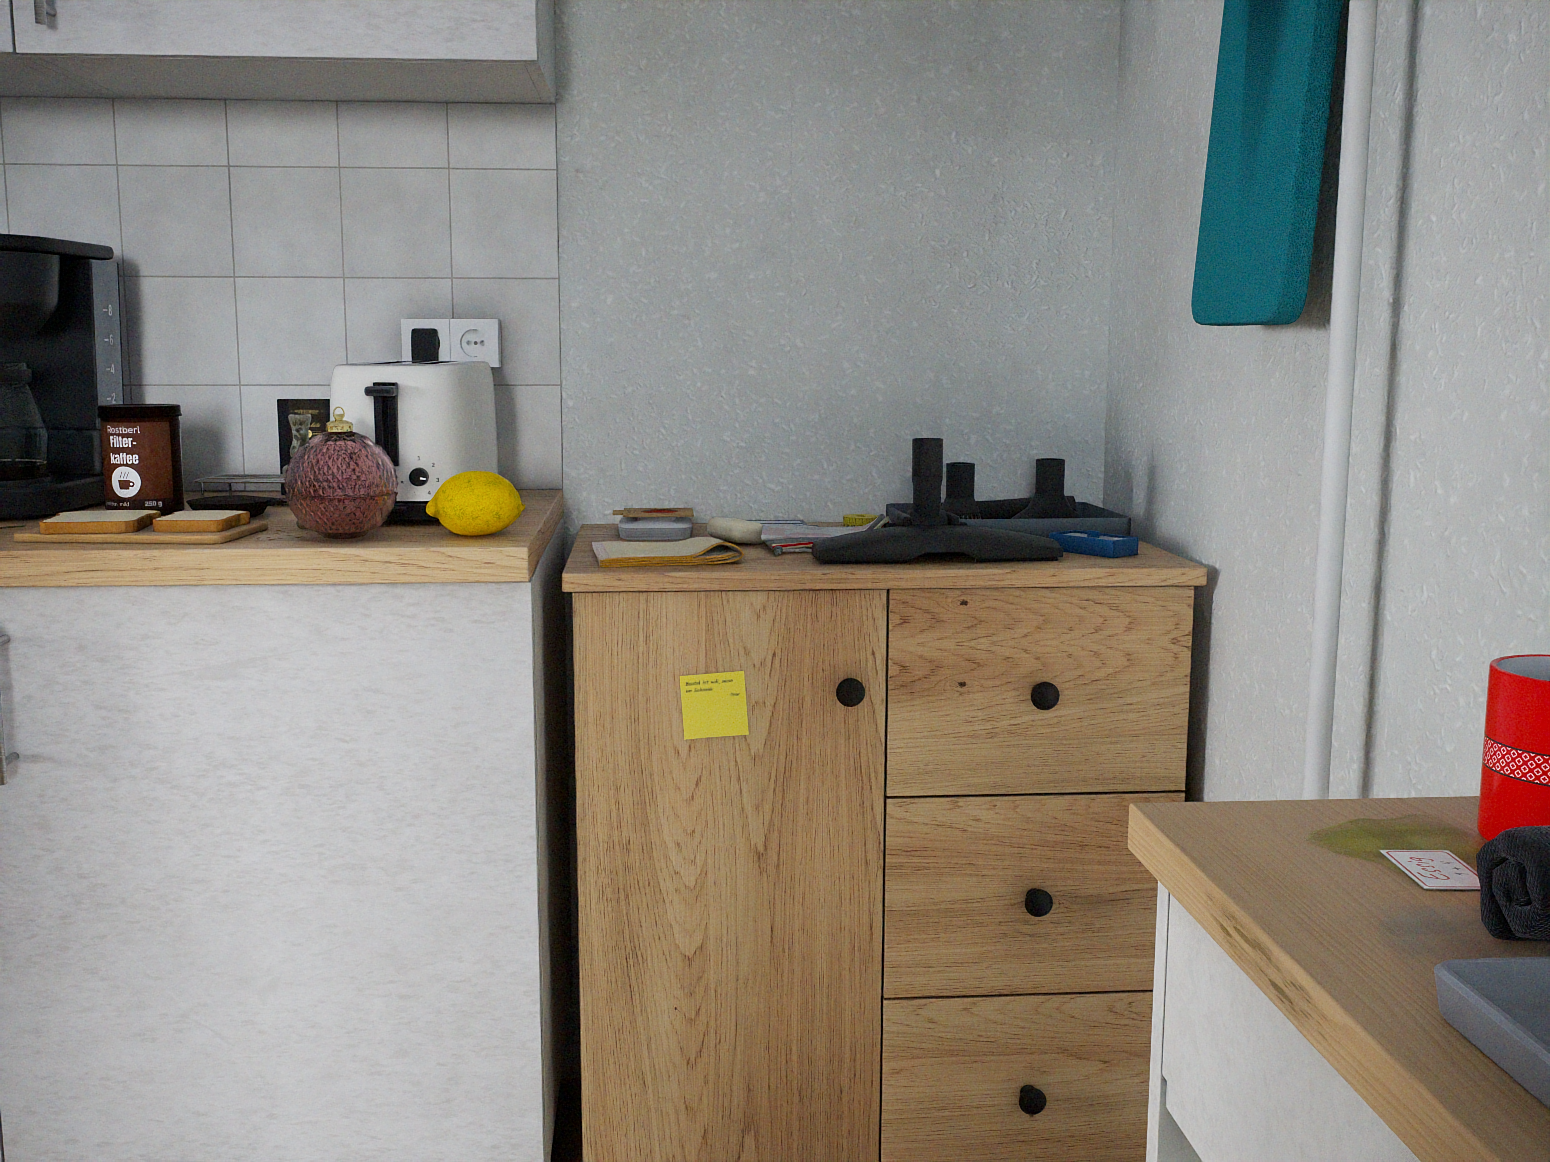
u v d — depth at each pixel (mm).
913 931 1848
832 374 2206
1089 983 1876
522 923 1694
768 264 2175
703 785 1801
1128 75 2124
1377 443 1403
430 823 1669
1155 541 2028
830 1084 1871
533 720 1660
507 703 1654
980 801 1829
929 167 2171
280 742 1643
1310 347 1544
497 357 2120
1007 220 2191
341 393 1748
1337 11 1391
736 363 2194
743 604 1771
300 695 1636
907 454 2232
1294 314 1441
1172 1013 860
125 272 2104
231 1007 1684
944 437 2232
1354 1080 596
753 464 2218
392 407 1736
